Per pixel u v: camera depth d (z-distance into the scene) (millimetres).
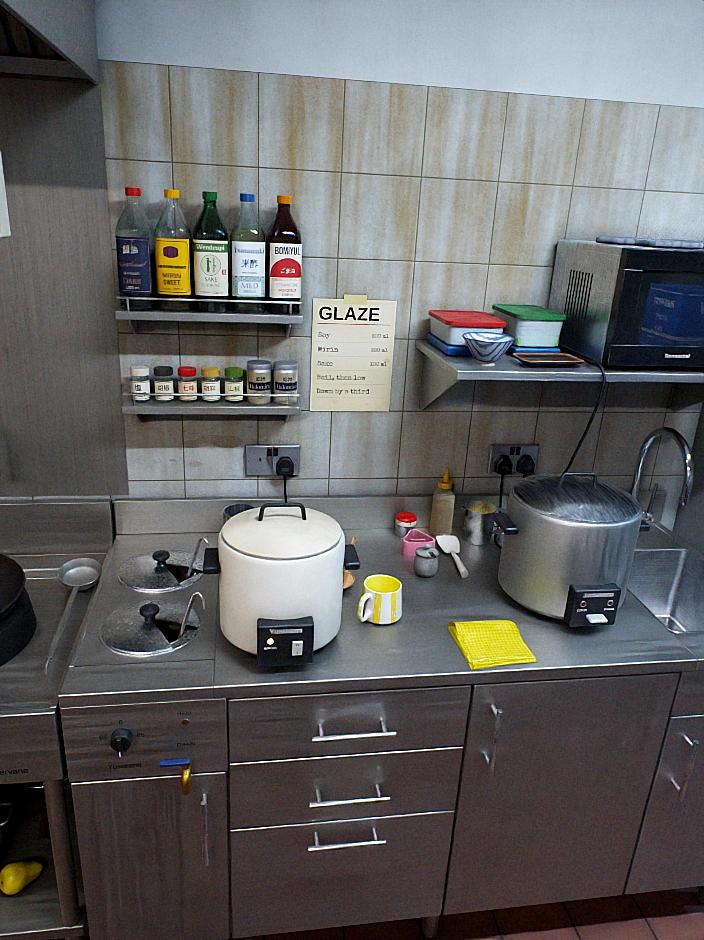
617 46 1672
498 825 1579
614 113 1726
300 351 1823
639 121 1742
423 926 1760
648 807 1633
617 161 1769
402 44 1602
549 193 1772
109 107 1560
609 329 1558
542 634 1548
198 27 1531
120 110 1566
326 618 1400
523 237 1803
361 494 1999
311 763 1433
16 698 1344
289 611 1344
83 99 1546
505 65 1650
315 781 1452
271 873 1528
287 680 1356
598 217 1813
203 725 1358
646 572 1997
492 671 1415
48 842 1672
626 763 1569
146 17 1510
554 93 1689
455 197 1742
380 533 1993
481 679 1417
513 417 1983
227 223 1684
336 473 1963
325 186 1687
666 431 1867
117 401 1797
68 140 1570
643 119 1741
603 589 1520
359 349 1841
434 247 1778
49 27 1126
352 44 1587
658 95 1726
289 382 1761
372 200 1715
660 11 1658
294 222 1706
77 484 1861
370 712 1408
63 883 1488
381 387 1888
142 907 1507
